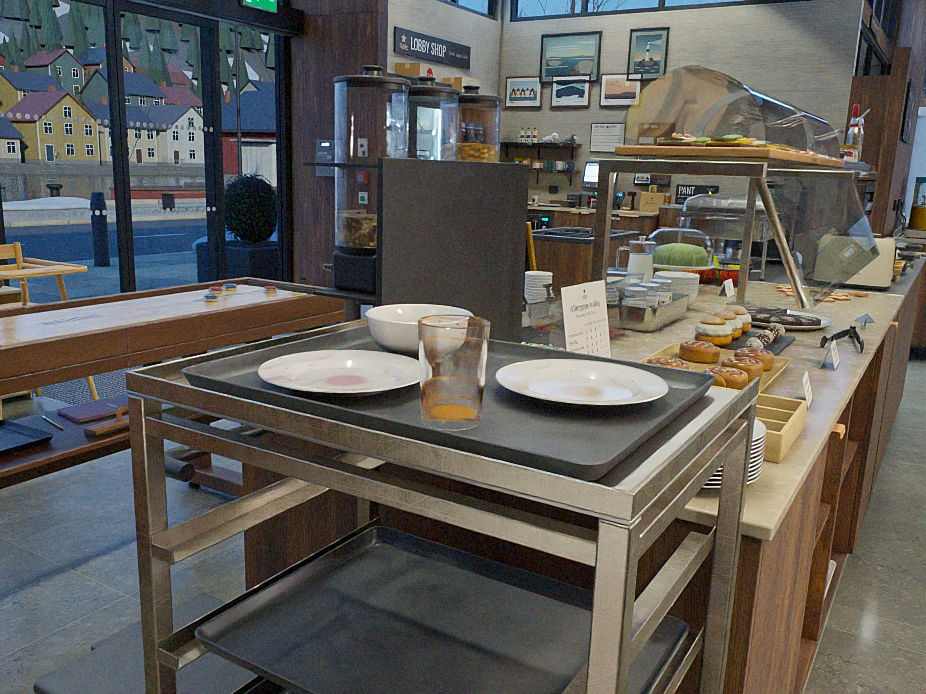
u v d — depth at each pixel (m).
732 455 0.899
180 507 3.087
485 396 0.840
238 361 0.905
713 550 0.931
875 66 10.042
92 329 2.382
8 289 4.243
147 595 0.879
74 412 2.665
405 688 0.849
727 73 7.753
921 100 9.850
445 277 1.360
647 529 0.607
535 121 8.877
